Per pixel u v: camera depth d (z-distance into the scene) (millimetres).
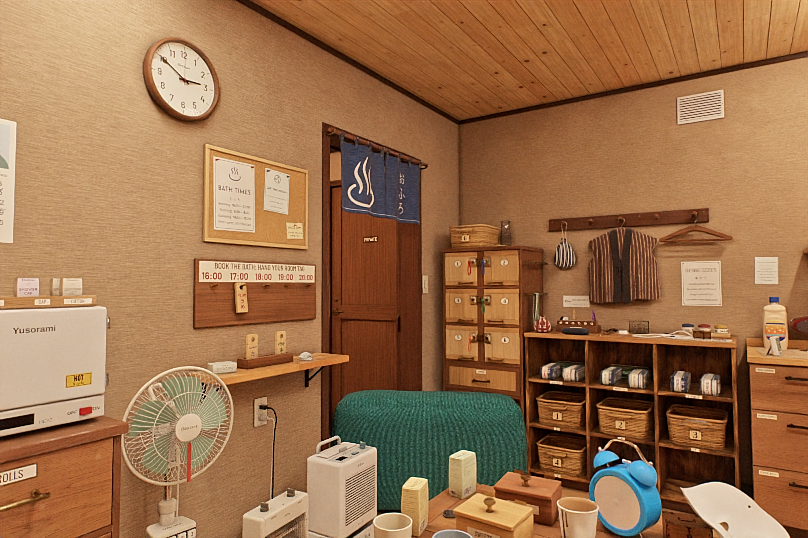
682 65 2962
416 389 3359
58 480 1209
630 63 2933
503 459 2635
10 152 1518
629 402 3127
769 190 2861
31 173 1563
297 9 2351
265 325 2310
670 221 3112
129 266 1805
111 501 1309
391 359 3850
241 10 2244
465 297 3420
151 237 1875
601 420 2945
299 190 2497
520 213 3655
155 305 1881
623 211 3277
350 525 2124
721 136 2997
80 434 1241
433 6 2328
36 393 1224
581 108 3445
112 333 1750
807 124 2779
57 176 1622
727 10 2369
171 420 1560
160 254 1902
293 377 2444
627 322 3241
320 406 2593
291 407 2428
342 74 2807
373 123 3034
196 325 2001
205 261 2041
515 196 3680
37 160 1577
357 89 2915
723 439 2629
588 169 3406
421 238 3437
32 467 1166
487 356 3316
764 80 2892
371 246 3990
